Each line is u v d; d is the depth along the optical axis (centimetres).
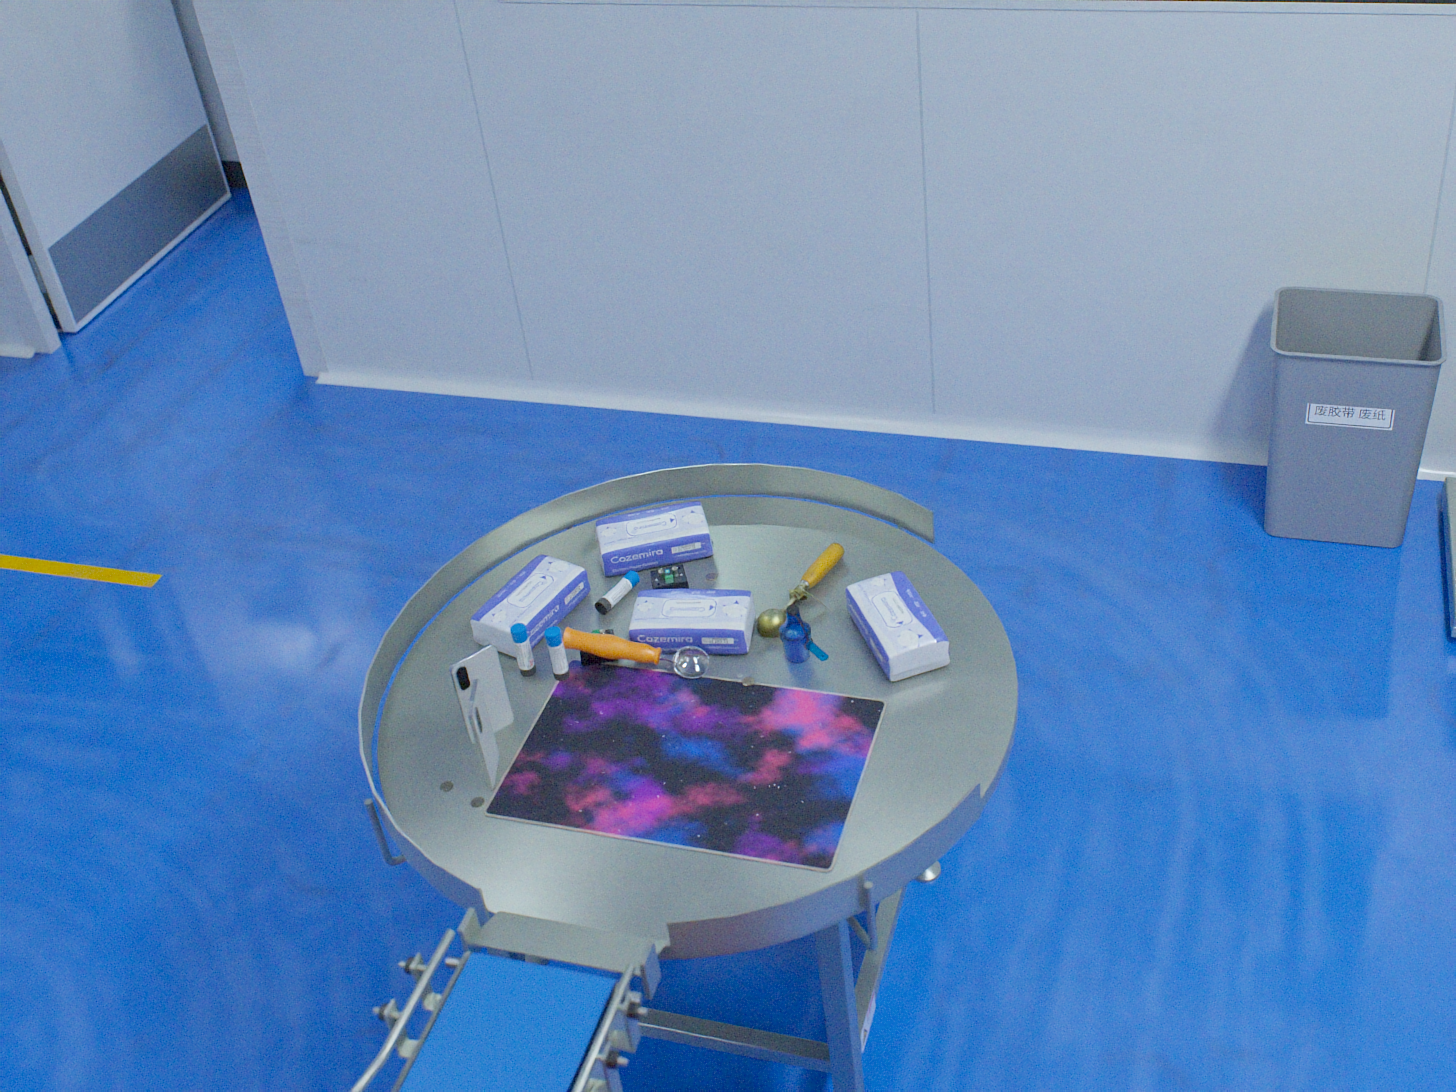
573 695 256.3
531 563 275.6
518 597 267.8
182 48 558.6
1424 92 344.9
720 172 403.8
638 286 430.6
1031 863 308.1
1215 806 315.6
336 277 457.8
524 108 409.0
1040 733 335.8
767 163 398.7
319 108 426.4
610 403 454.2
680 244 419.3
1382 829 307.3
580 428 445.8
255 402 472.5
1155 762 326.3
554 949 211.6
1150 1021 277.8
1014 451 418.8
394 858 242.2
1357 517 371.1
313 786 341.8
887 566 276.1
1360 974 281.7
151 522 427.0
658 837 230.5
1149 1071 270.0
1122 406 410.2
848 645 260.6
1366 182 359.5
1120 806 317.7
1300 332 377.6
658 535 278.7
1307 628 354.5
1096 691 344.4
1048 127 372.9
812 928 215.6
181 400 477.1
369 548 409.0
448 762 246.8
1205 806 315.8
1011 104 372.2
